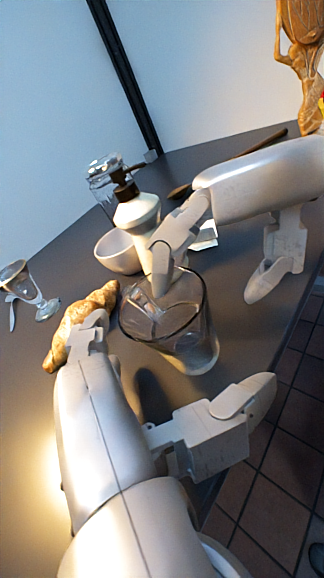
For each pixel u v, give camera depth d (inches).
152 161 37.07
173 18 24.66
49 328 16.06
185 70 27.60
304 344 38.53
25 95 25.07
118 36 29.25
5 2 22.41
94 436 4.01
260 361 8.68
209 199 6.06
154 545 2.65
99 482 3.53
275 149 5.44
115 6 27.16
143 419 8.97
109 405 4.45
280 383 36.01
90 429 4.08
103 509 3.09
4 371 14.76
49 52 25.79
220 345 9.82
